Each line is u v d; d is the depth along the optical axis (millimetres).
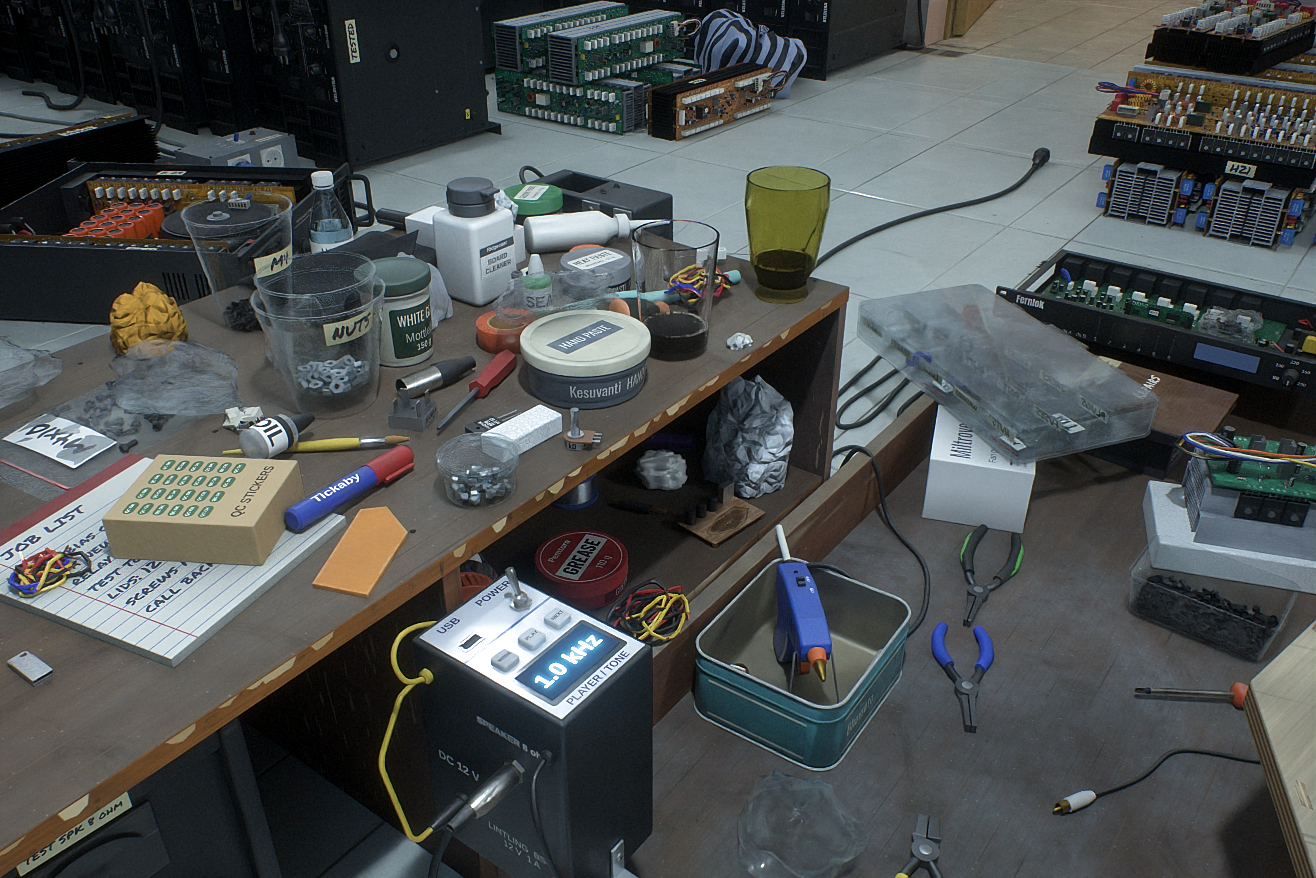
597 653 696
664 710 1011
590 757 683
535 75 2927
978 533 1242
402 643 802
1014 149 2737
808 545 1172
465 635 712
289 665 638
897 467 1327
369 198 2159
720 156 2682
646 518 1143
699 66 3039
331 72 2425
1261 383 1396
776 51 3084
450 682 701
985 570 1202
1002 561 1216
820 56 3339
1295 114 2294
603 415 882
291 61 2533
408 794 904
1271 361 1378
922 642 1101
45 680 620
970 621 1116
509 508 768
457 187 1026
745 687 959
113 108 3098
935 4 3794
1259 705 747
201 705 603
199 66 2770
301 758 1011
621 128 2833
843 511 1226
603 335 910
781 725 953
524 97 2981
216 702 605
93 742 580
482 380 903
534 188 1281
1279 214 2100
